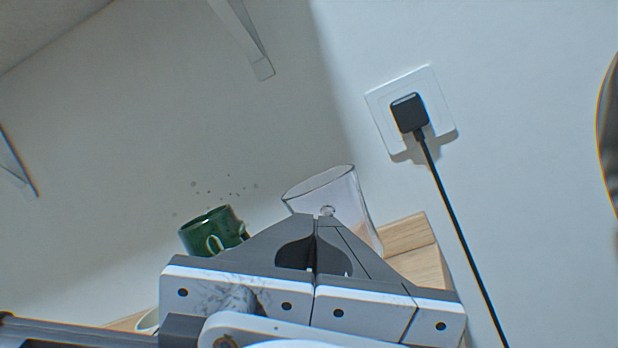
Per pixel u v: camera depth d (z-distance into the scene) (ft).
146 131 1.848
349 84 1.602
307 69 1.624
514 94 1.482
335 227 0.570
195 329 0.358
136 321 2.045
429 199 1.639
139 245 2.004
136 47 1.763
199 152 1.814
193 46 1.705
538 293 1.631
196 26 1.683
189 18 1.681
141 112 1.831
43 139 1.982
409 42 1.518
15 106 1.973
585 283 1.582
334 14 1.553
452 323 0.368
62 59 1.856
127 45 1.770
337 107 1.633
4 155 2.037
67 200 2.037
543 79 1.450
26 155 2.027
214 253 1.440
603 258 1.546
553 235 1.566
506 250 1.619
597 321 1.606
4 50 1.705
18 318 0.366
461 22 1.465
